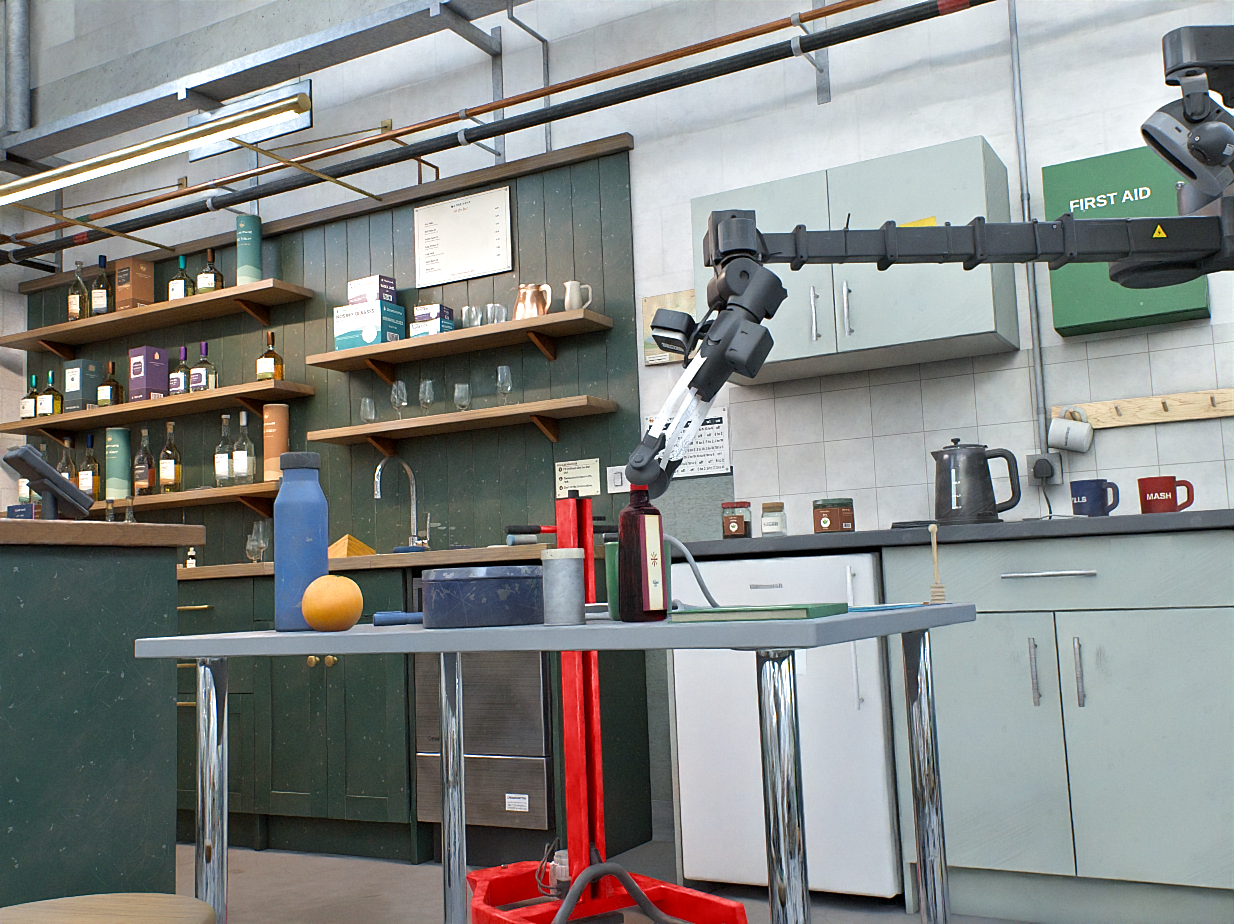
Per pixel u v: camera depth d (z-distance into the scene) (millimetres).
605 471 3959
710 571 3115
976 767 2769
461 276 4295
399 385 4415
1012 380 3347
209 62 4996
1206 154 1366
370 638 1401
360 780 3686
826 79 3688
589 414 3993
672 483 3854
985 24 3470
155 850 2368
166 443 5000
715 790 3064
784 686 1206
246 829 3971
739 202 3456
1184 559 2590
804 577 2988
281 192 4516
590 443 3995
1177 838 2560
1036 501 3292
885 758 2869
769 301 1391
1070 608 2694
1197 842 2542
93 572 2299
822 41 3466
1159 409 3143
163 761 2401
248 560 4723
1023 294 3361
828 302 3301
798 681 2976
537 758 3375
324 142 4710
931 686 1657
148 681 2386
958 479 3071
